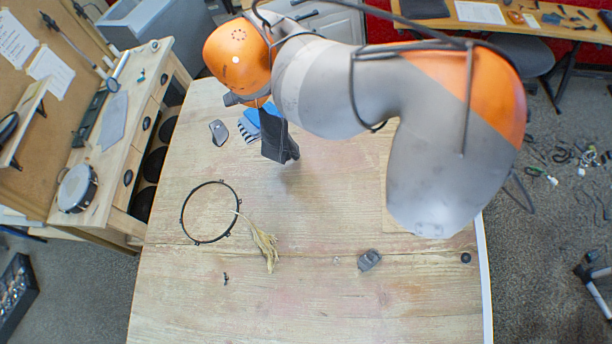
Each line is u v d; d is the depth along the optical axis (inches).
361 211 40.30
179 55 87.48
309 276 38.07
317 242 39.82
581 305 47.88
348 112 13.59
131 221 56.85
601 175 57.91
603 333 43.57
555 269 53.06
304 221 41.52
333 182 43.10
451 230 11.43
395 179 11.92
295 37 15.57
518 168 65.13
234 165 48.32
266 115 32.74
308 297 36.90
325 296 36.50
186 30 85.44
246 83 19.09
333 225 40.35
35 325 76.31
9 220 56.56
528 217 59.67
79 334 71.64
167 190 49.42
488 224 61.66
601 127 62.88
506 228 60.14
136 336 39.09
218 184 47.44
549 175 62.17
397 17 9.19
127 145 54.57
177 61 73.39
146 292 41.97
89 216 48.24
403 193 11.64
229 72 17.90
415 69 10.89
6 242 97.88
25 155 47.03
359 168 43.13
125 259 79.24
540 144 66.07
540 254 55.47
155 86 64.06
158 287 41.92
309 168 44.96
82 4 112.78
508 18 52.20
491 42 61.43
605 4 50.36
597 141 61.56
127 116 57.65
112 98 61.51
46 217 51.56
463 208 10.58
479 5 55.50
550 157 63.92
